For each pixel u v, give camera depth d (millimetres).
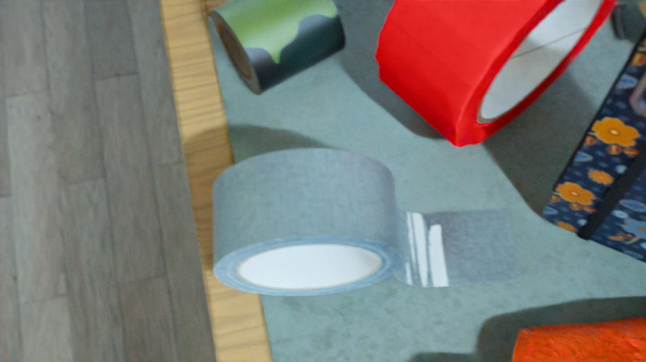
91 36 1335
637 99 279
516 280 382
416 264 383
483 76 327
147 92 1289
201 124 420
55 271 1171
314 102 424
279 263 373
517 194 400
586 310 375
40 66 1314
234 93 427
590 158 327
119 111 1277
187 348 1121
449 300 379
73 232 1195
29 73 1309
